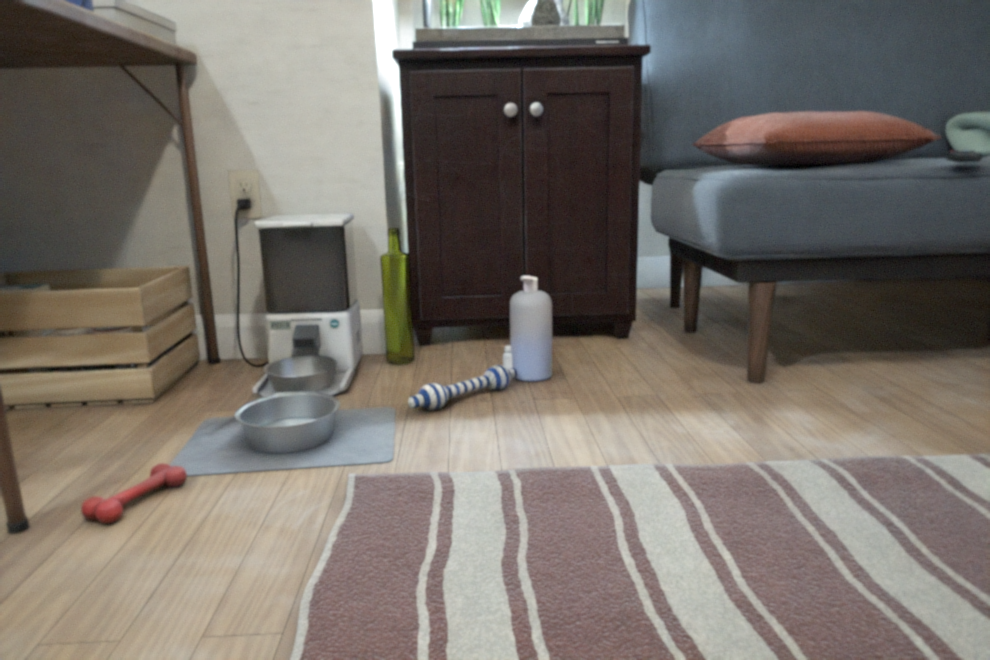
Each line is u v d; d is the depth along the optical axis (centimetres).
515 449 118.7
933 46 192.2
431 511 97.1
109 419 137.3
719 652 68.5
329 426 122.8
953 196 136.6
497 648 69.8
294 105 165.6
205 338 176.1
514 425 129.2
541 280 179.0
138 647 72.3
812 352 170.6
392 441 122.5
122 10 132.9
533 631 72.0
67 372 142.9
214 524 96.5
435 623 73.8
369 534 90.6
